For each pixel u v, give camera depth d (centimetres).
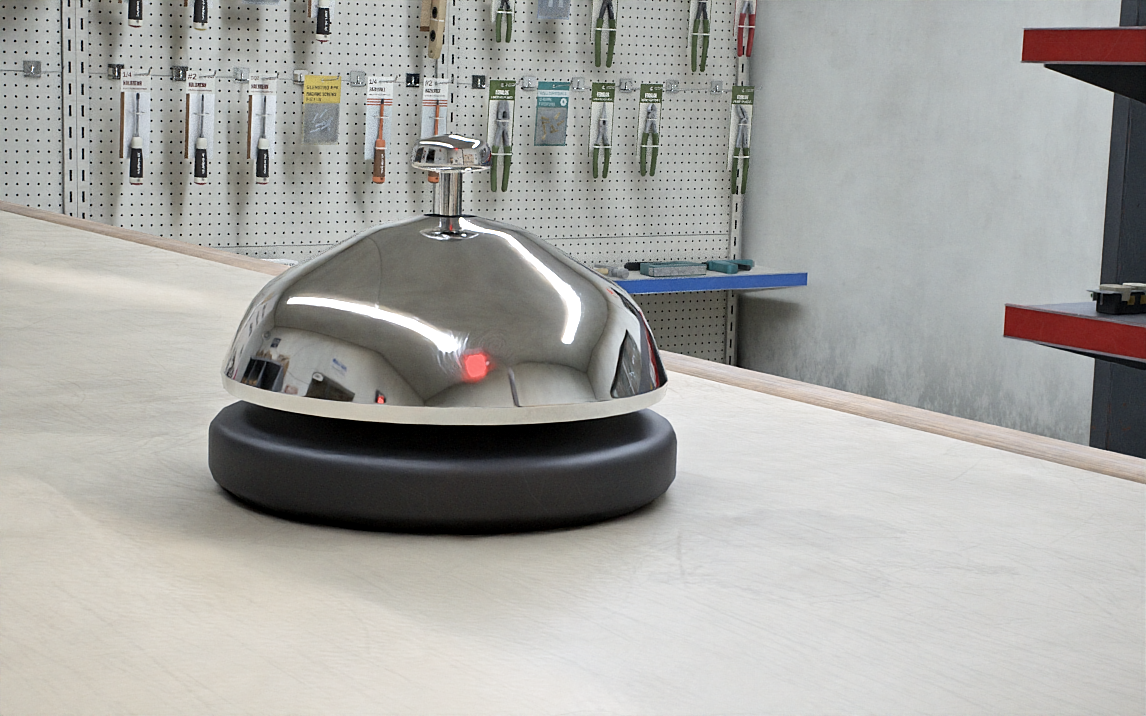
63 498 35.9
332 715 24.5
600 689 25.9
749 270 558.3
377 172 503.3
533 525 34.3
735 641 28.2
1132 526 36.4
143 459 39.5
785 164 577.0
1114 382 482.0
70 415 44.0
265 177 486.3
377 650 27.3
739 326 598.1
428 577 31.2
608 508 34.9
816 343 569.5
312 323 34.6
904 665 27.4
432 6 508.4
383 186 520.1
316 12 491.4
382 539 33.5
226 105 493.0
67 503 35.5
